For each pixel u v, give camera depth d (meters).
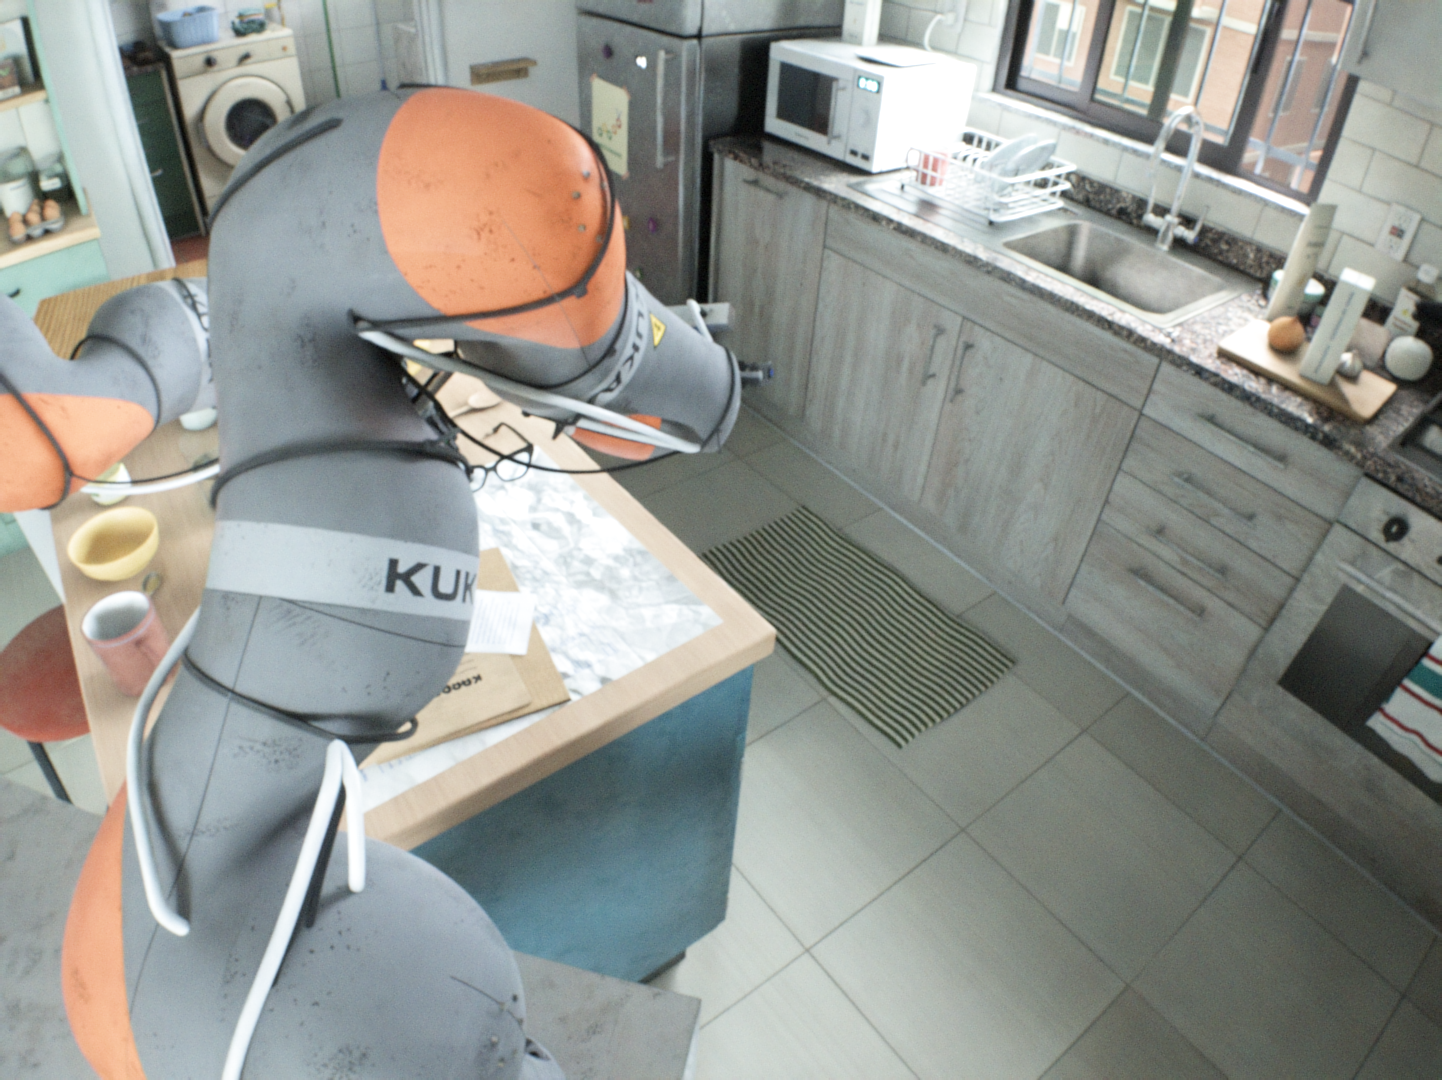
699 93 2.444
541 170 0.405
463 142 0.392
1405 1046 1.459
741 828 1.847
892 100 2.185
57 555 1.094
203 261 2.100
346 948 0.370
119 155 2.297
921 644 2.258
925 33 2.457
